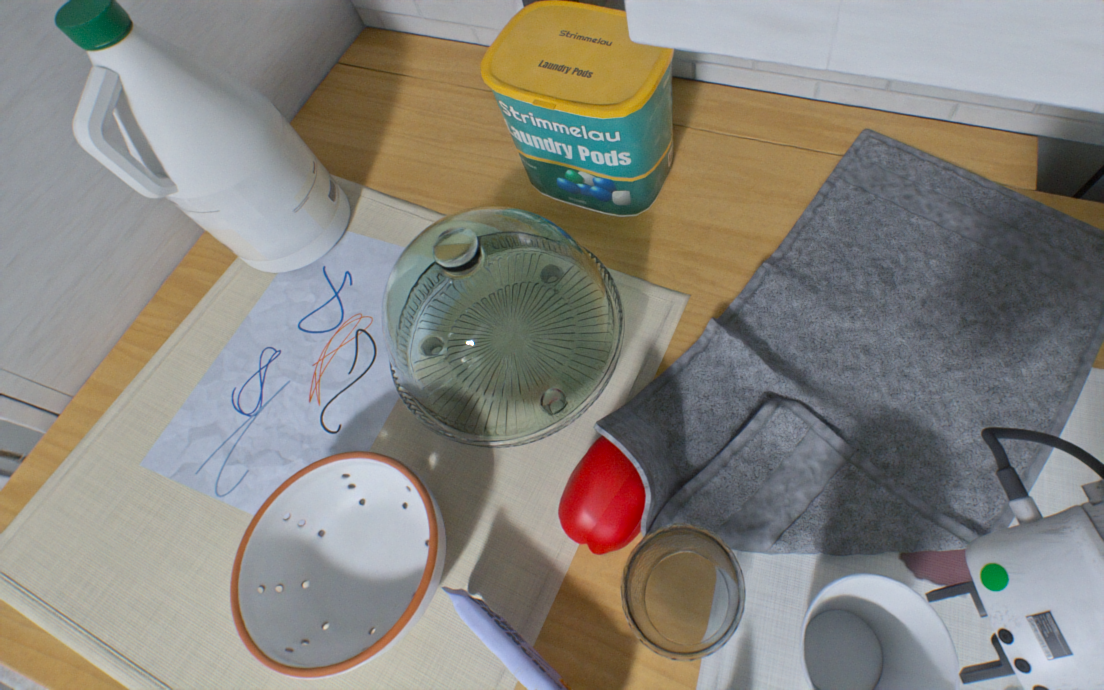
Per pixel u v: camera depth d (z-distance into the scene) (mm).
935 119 729
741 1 155
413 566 519
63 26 472
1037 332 576
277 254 664
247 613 467
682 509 498
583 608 503
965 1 137
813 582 496
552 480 555
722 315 615
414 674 491
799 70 722
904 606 403
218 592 535
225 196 583
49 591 548
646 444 518
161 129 532
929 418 547
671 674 475
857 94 725
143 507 578
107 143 501
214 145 554
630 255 666
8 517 586
